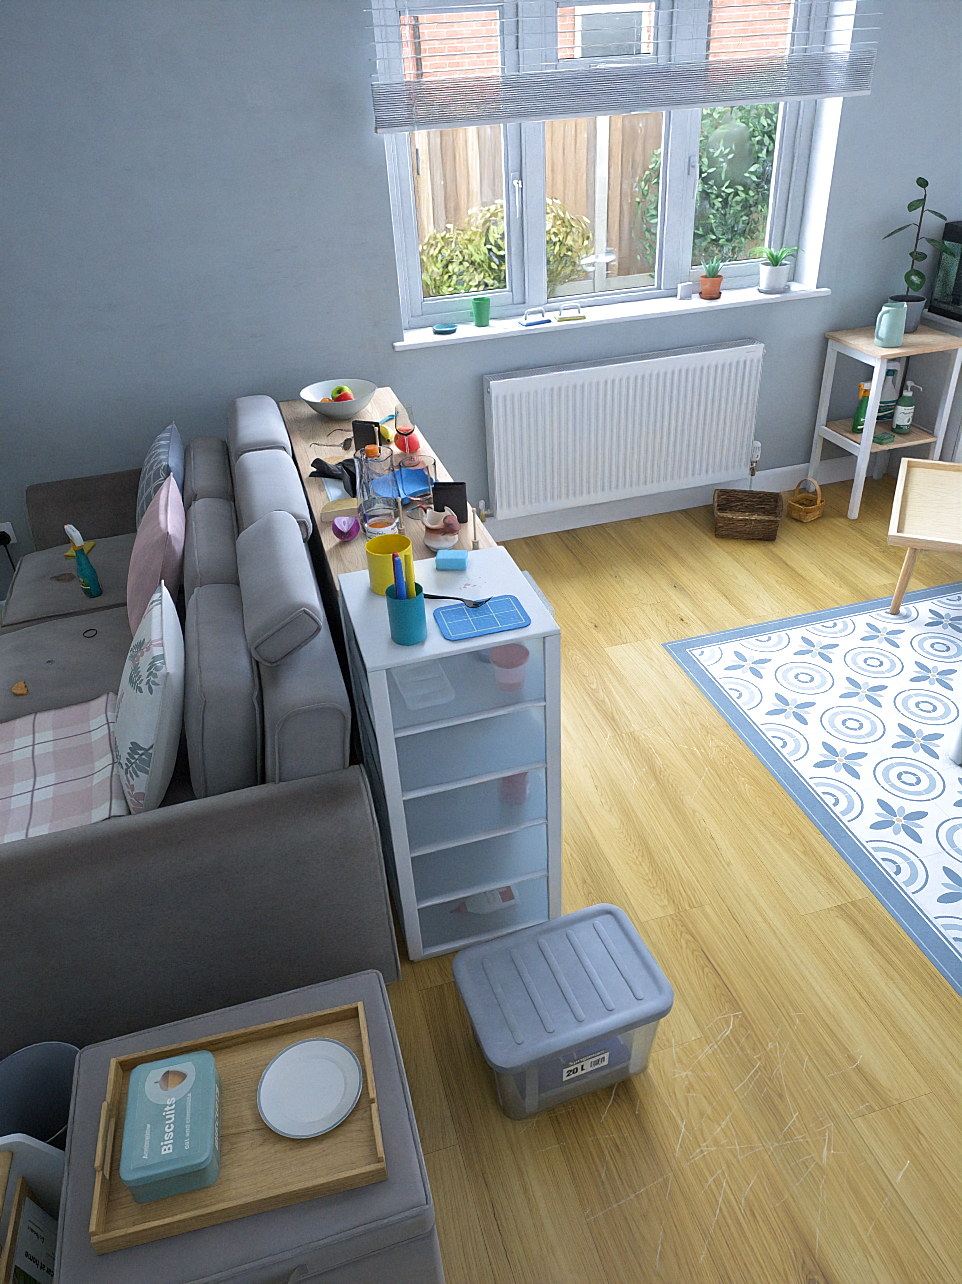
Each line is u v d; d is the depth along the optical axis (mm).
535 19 3219
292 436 3031
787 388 4081
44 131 2860
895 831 2467
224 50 2880
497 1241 1669
